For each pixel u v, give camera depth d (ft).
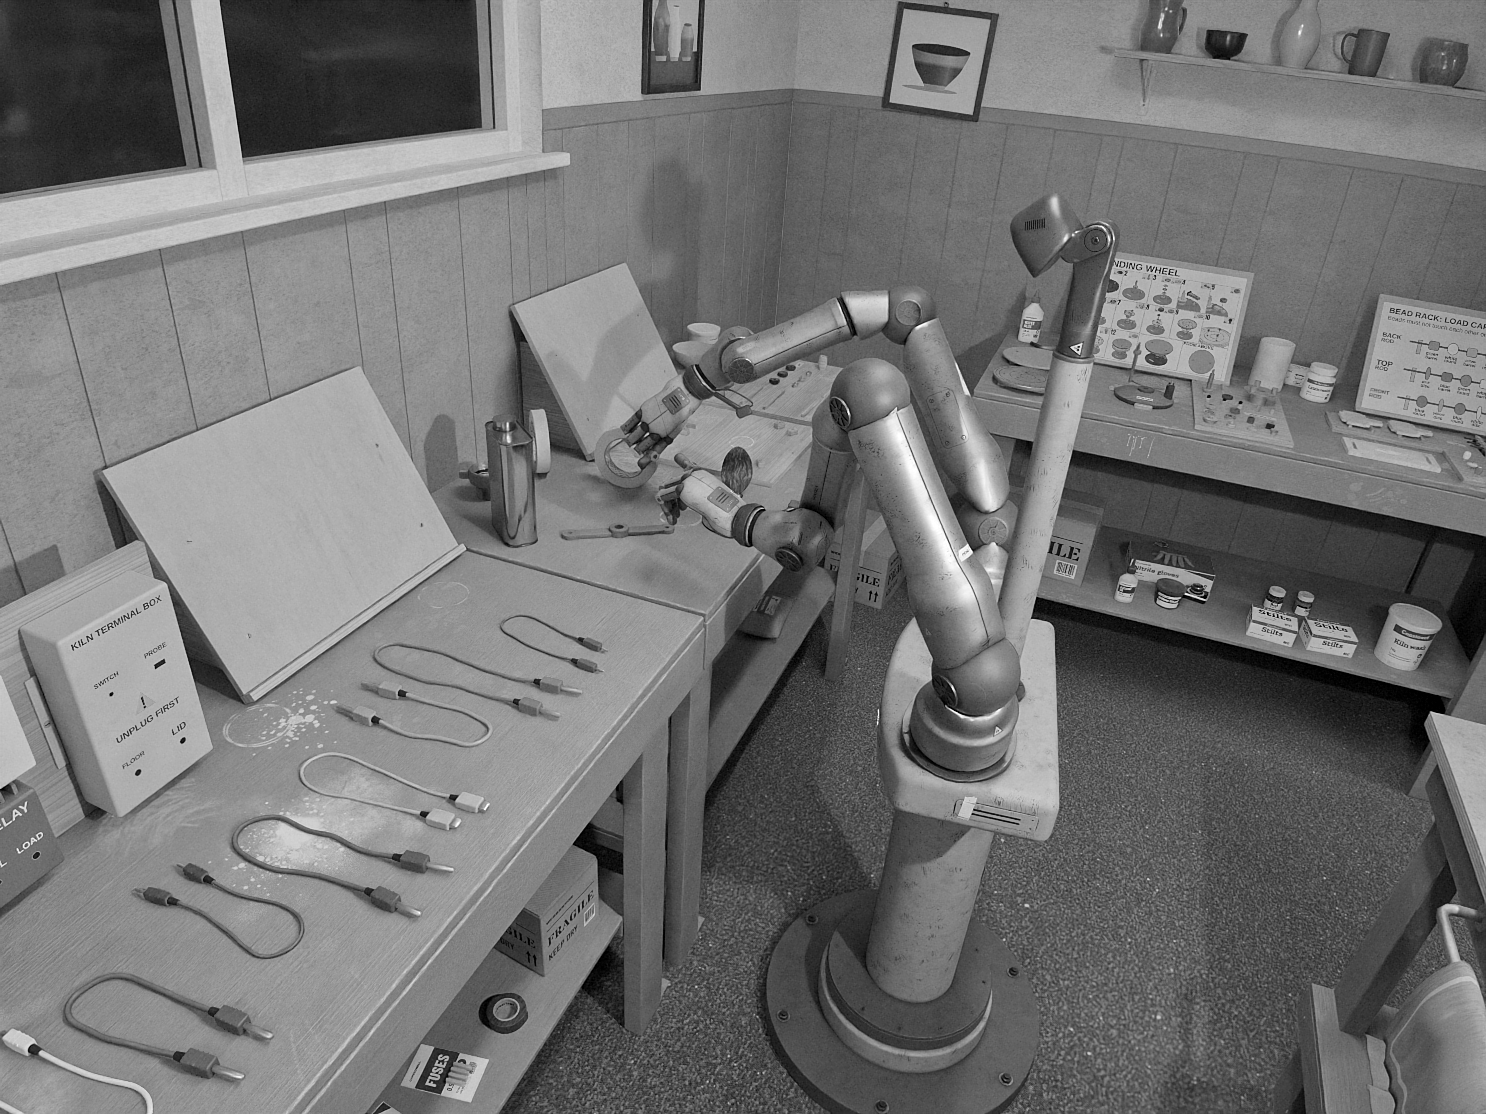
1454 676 8.068
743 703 7.212
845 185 9.963
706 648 4.874
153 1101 2.457
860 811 7.753
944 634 3.807
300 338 4.491
